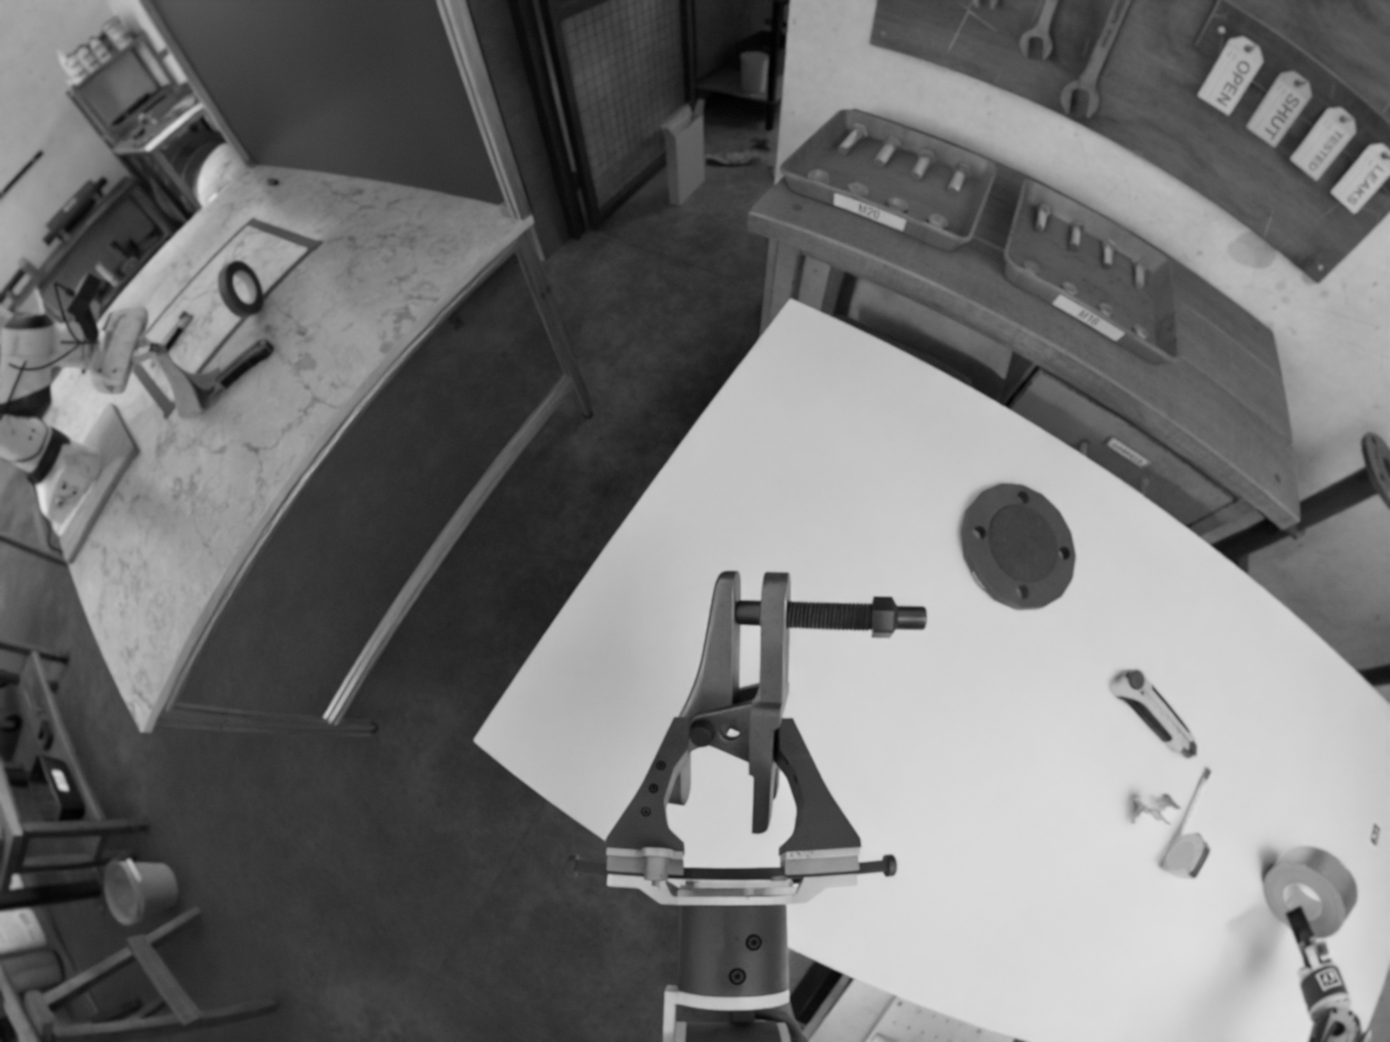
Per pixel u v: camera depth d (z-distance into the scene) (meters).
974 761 0.476
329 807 1.113
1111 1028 0.328
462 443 1.525
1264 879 0.364
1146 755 0.457
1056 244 0.638
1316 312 0.514
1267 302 0.582
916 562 0.561
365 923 0.993
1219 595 0.523
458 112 0.688
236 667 1.258
